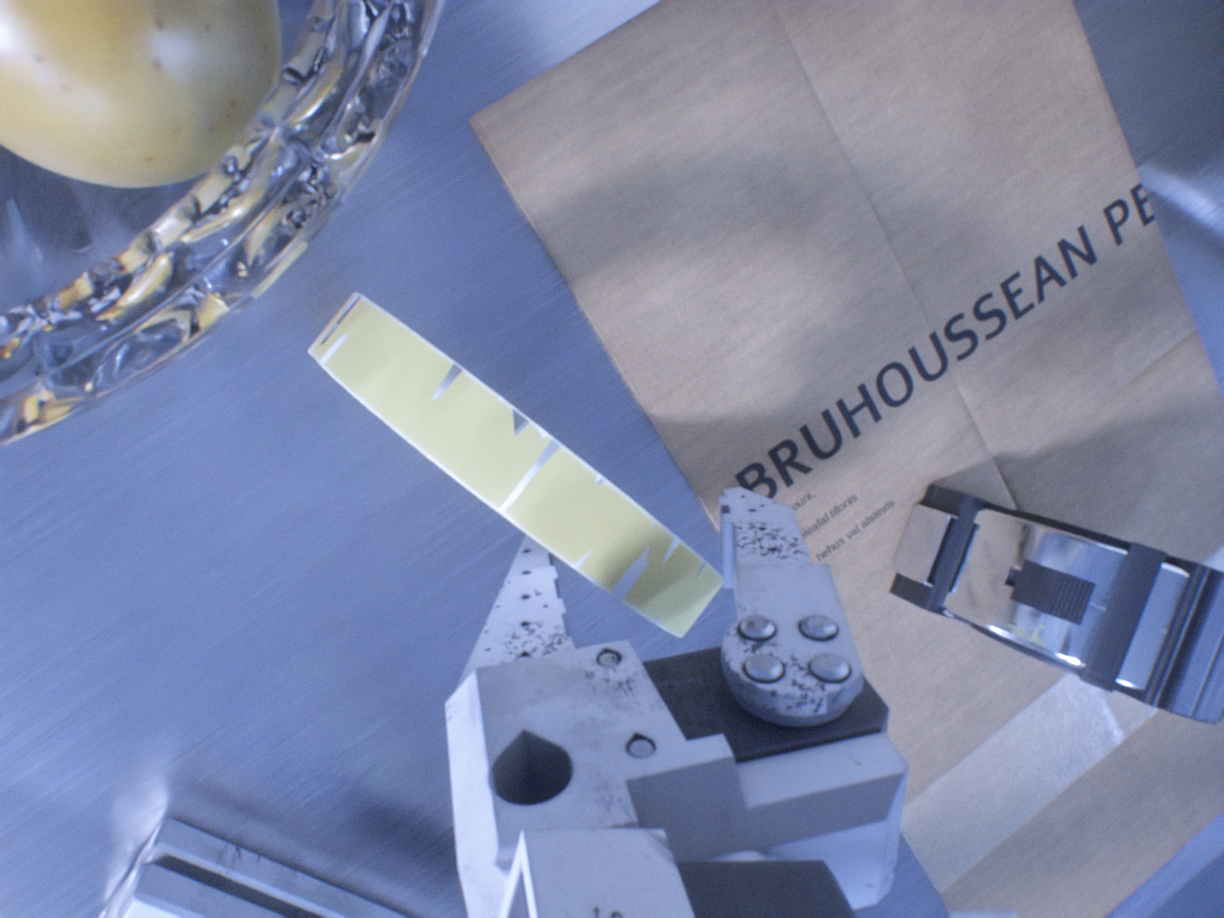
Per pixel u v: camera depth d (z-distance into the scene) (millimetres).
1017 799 354
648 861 102
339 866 286
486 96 260
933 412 315
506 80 261
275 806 277
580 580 293
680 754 119
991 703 343
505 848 107
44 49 113
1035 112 306
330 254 256
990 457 324
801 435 302
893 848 125
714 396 291
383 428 268
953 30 293
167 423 251
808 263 292
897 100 292
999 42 298
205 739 268
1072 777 360
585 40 266
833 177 290
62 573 250
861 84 287
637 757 119
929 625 329
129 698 260
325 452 264
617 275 275
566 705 129
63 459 245
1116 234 324
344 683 277
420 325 266
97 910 267
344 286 258
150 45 119
